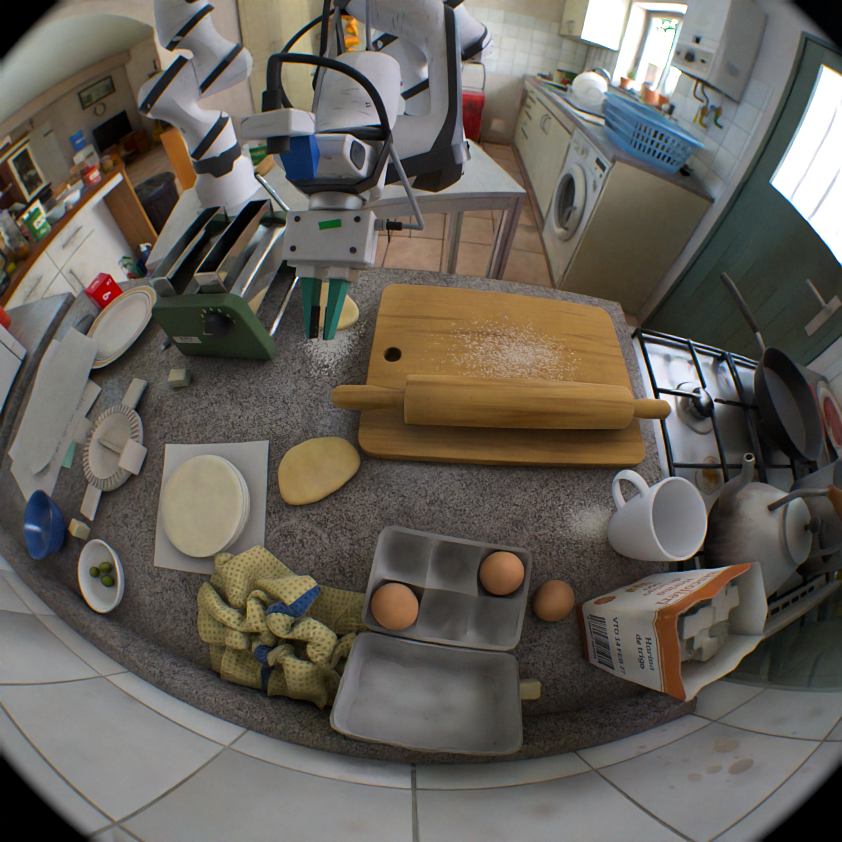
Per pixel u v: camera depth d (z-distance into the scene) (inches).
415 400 12.86
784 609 10.32
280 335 17.37
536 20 59.08
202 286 12.21
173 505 12.08
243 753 5.33
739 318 36.73
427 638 10.17
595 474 14.51
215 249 12.56
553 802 4.08
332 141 7.34
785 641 8.42
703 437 17.27
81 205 33.24
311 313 11.70
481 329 17.13
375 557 11.45
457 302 17.94
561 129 58.55
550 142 67.21
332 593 11.69
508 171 99.76
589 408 13.06
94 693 4.06
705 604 7.02
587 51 66.04
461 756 6.92
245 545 12.34
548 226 74.12
